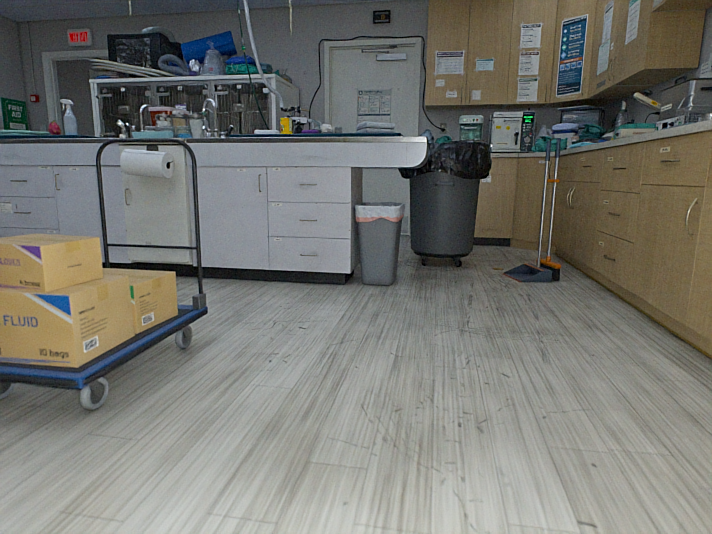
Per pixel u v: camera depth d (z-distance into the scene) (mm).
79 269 1391
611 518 970
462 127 4787
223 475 1097
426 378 1631
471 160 3325
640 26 3219
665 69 3137
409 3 4995
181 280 3093
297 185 2904
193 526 937
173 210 3050
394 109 5289
